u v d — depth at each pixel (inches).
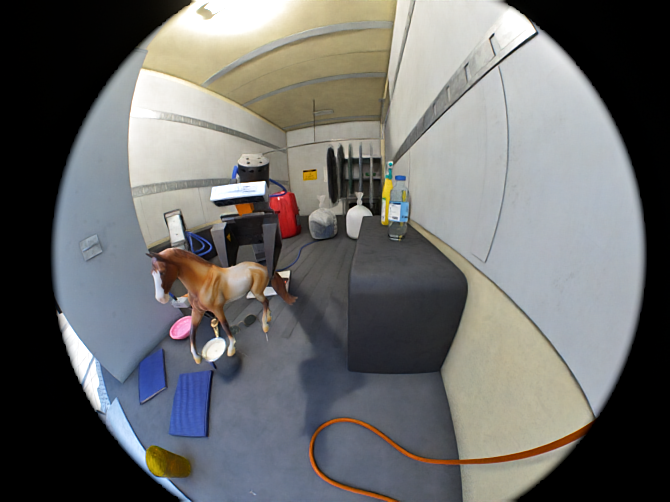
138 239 8.75
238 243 9.63
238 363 11.66
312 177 100.88
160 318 11.35
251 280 7.39
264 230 8.30
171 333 11.63
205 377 8.93
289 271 31.05
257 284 7.81
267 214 8.72
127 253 7.16
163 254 3.08
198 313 4.93
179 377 7.52
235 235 9.02
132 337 6.10
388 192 23.84
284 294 10.33
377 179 85.85
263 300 8.49
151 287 10.65
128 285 7.09
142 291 9.15
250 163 7.83
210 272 5.26
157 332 10.29
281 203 50.19
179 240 12.77
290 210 53.04
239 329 16.05
